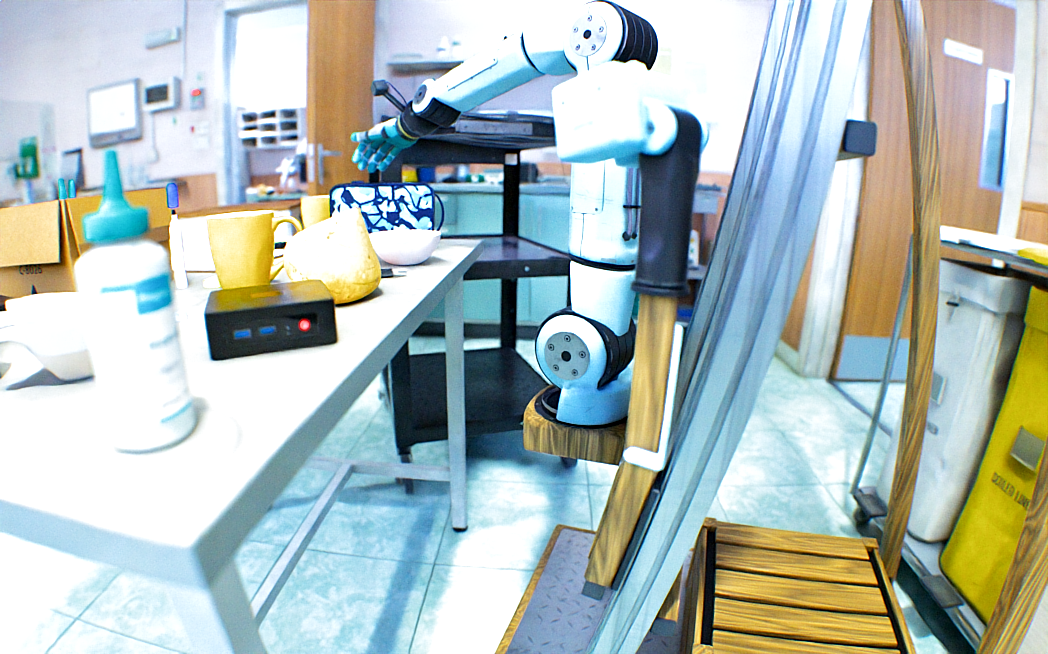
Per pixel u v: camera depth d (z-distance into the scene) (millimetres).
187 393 281
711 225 3149
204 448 272
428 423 1547
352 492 1511
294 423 309
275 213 2275
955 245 943
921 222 669
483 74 757
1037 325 741
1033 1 887
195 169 3178
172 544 194
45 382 343
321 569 1183
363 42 2636
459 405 1239
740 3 2690
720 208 3111
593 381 710
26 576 965
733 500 1505
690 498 474
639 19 596
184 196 3233
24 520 202
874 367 2419
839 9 312
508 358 2108
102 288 224
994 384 913
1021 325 869
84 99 3009
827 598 688
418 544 1304
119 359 238
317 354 430
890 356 1203
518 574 1212
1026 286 831
